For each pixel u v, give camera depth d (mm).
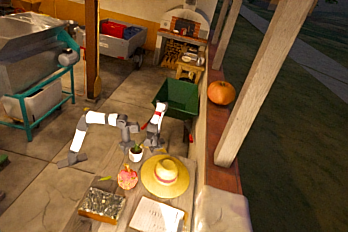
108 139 2816
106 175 1472
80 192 2110
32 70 2347
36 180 2121
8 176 2096
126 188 1369
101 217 1185
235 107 1256
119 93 3870
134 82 4363
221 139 1396
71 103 3314
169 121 3454
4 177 2079
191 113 2686
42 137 2609
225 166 1419
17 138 2516
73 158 1465
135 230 1205
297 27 926
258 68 1045
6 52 2095
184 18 4865
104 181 1429
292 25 925
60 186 2120
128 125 1316
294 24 921
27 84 2326
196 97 3096
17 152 2352
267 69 1041
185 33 4916
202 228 1037
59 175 2220
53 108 2827
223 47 2893
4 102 2496
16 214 1823
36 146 2475
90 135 2809
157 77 4809
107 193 1286
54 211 1908
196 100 3021
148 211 1311
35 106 2530
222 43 2867
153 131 1487
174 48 5702
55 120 2913
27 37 2127
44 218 1842
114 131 2973
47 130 2724
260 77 1067
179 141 3083
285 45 971
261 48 1056
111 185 1415
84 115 1256
